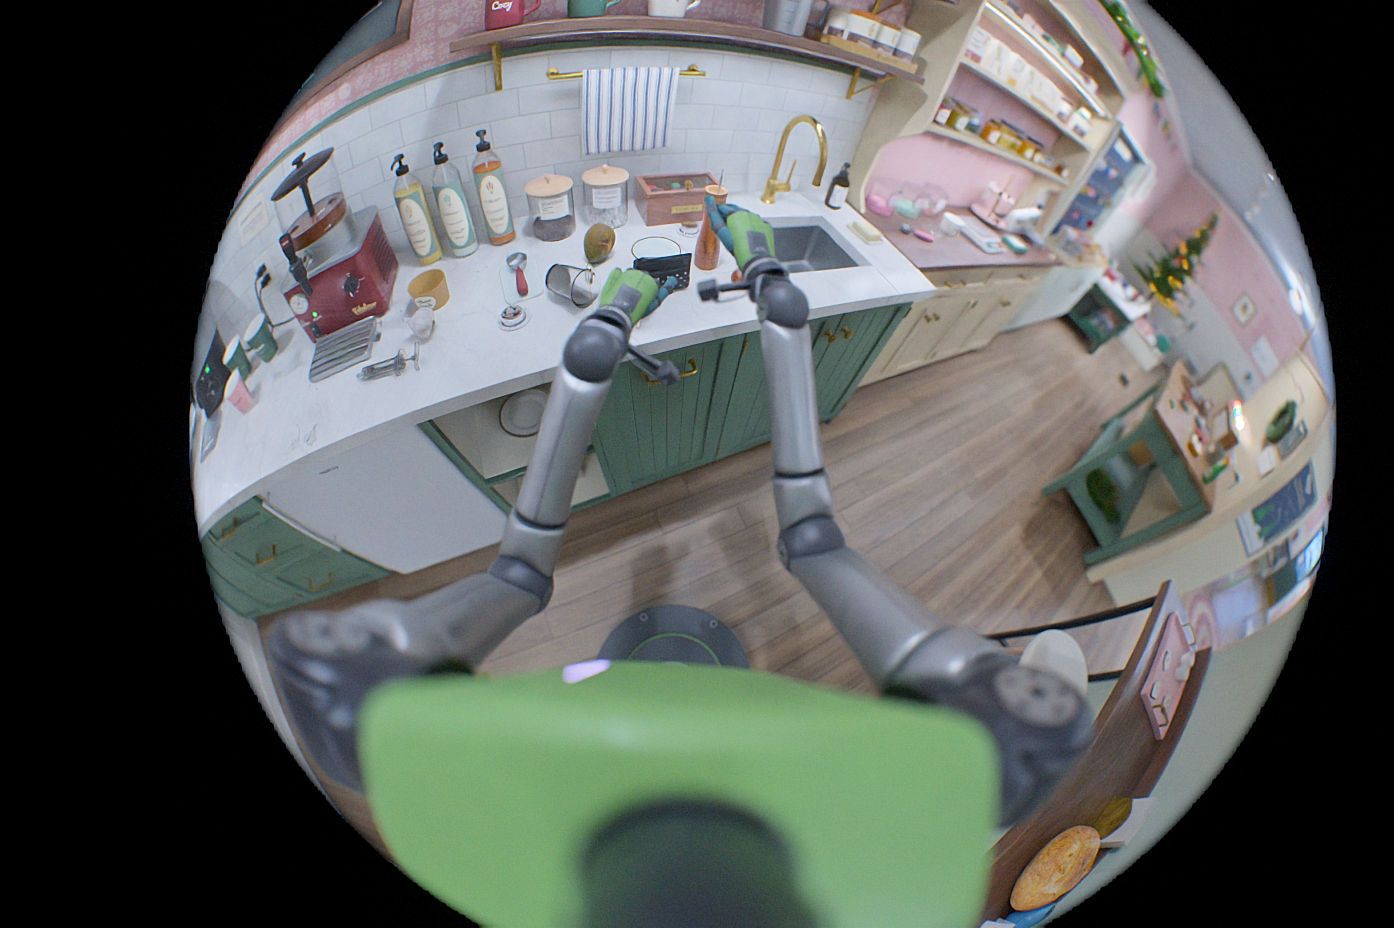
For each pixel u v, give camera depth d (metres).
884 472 1.800
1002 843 0.331
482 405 0.993
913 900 0.072
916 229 1.356
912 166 1.359
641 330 0.740
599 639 1.161
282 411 0.426
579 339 0.411
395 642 0.166
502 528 1.132
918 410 2.078
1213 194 2.365
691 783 0.095
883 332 1.281
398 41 0.280
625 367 0.820
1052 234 2.414
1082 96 1.123
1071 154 1.456
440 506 0.855
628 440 1.082
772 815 0.093
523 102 0.623
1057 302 2.745
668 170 0.985
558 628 1.143
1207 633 1.680
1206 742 0.252
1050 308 2.767
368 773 0.055
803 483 0.483
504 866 0.056
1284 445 0.673
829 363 1.273
